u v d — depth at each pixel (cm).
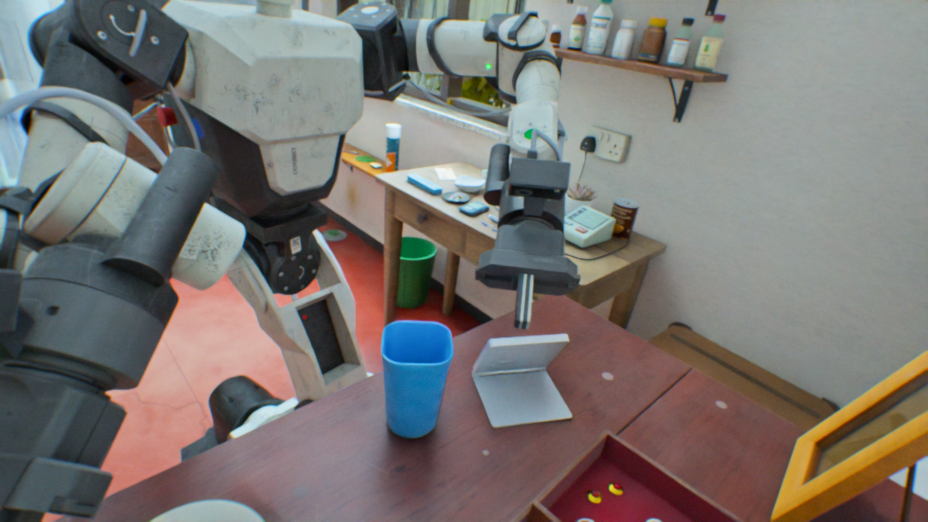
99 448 28.9
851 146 113.7
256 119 67.3
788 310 132.3
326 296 93.8
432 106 225.1
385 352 45.0
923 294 110.7
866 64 108.3
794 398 114.1
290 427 46.1
